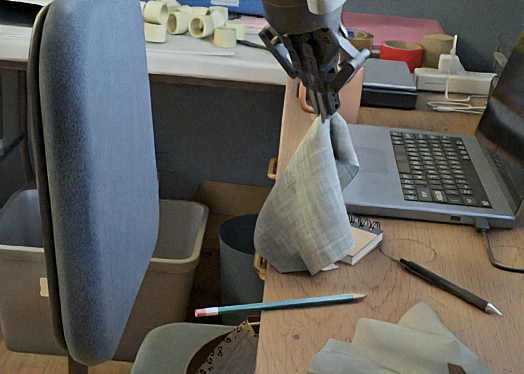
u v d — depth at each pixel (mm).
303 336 867
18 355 2164
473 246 1089
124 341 2144
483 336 893
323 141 949
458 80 1722
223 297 2204
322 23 840
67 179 950
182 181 2660
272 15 843
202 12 2105
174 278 2057
